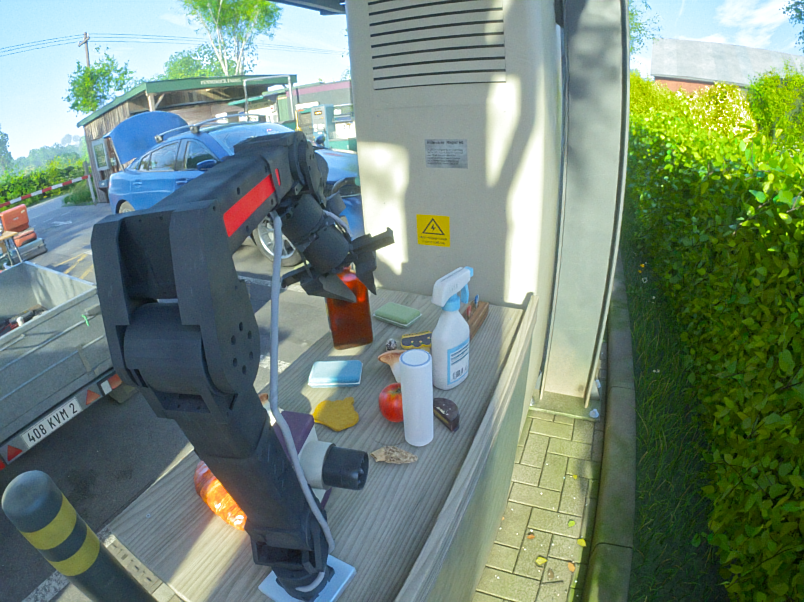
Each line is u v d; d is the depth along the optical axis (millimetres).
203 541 478
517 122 1015
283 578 372
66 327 1515
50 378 1447
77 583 515
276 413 314
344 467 455
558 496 1394
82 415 1923
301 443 466
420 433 623
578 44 1262
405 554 464
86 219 7999
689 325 1869
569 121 1406
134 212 214
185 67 45823
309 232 473
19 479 479
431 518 514
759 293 1016
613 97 1290
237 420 258
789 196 807
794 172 961
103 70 10997
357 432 682
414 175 1214
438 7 958
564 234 1603
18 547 1086
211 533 492
